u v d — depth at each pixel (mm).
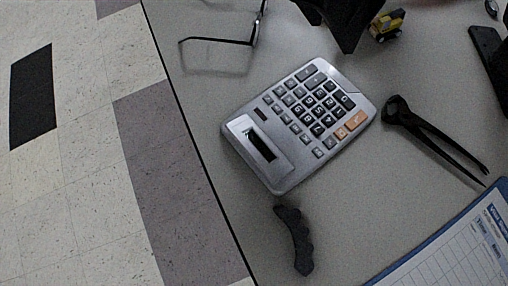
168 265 1044
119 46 1480
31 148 1260
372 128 425
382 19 448
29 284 1004
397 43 489
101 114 1316
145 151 1232
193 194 1152
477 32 487
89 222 1114
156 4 549
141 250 1068
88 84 1391
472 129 418
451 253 343
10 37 1598
